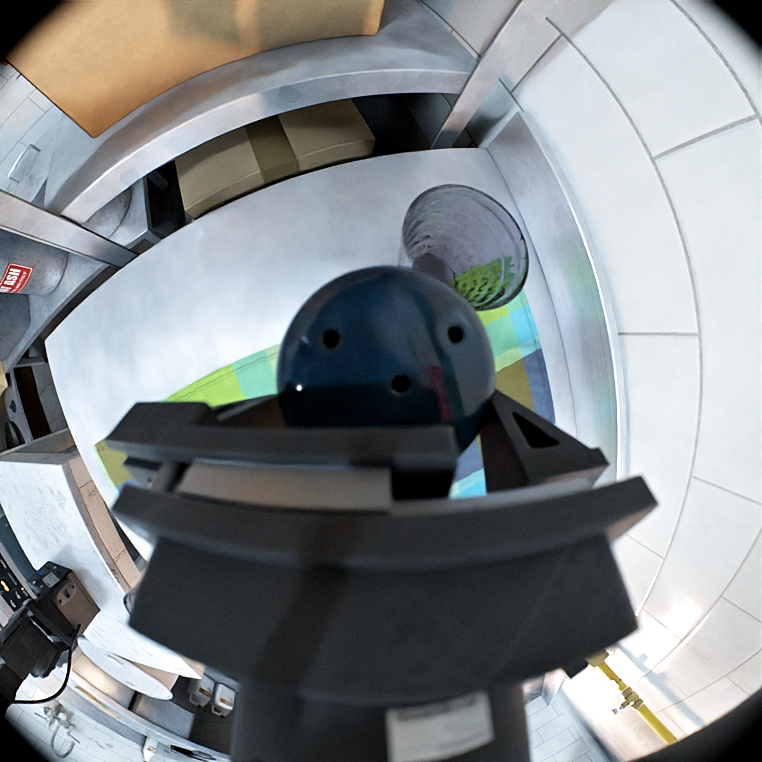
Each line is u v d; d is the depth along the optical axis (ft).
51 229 0.251
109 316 0.542
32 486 0.445
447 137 0.721
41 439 0.758
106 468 0.589
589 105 0.338
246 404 0.263
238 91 0.313
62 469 0.503
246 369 0.664
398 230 0.693
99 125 0.201
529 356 0.826
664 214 0.355
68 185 0.236
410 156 0.660
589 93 0.307
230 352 0.653
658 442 0.618
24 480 0.427
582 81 0.293
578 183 0.556
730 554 0.279
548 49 0.278
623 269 0.570
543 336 0.833
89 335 0.528
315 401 0.245
